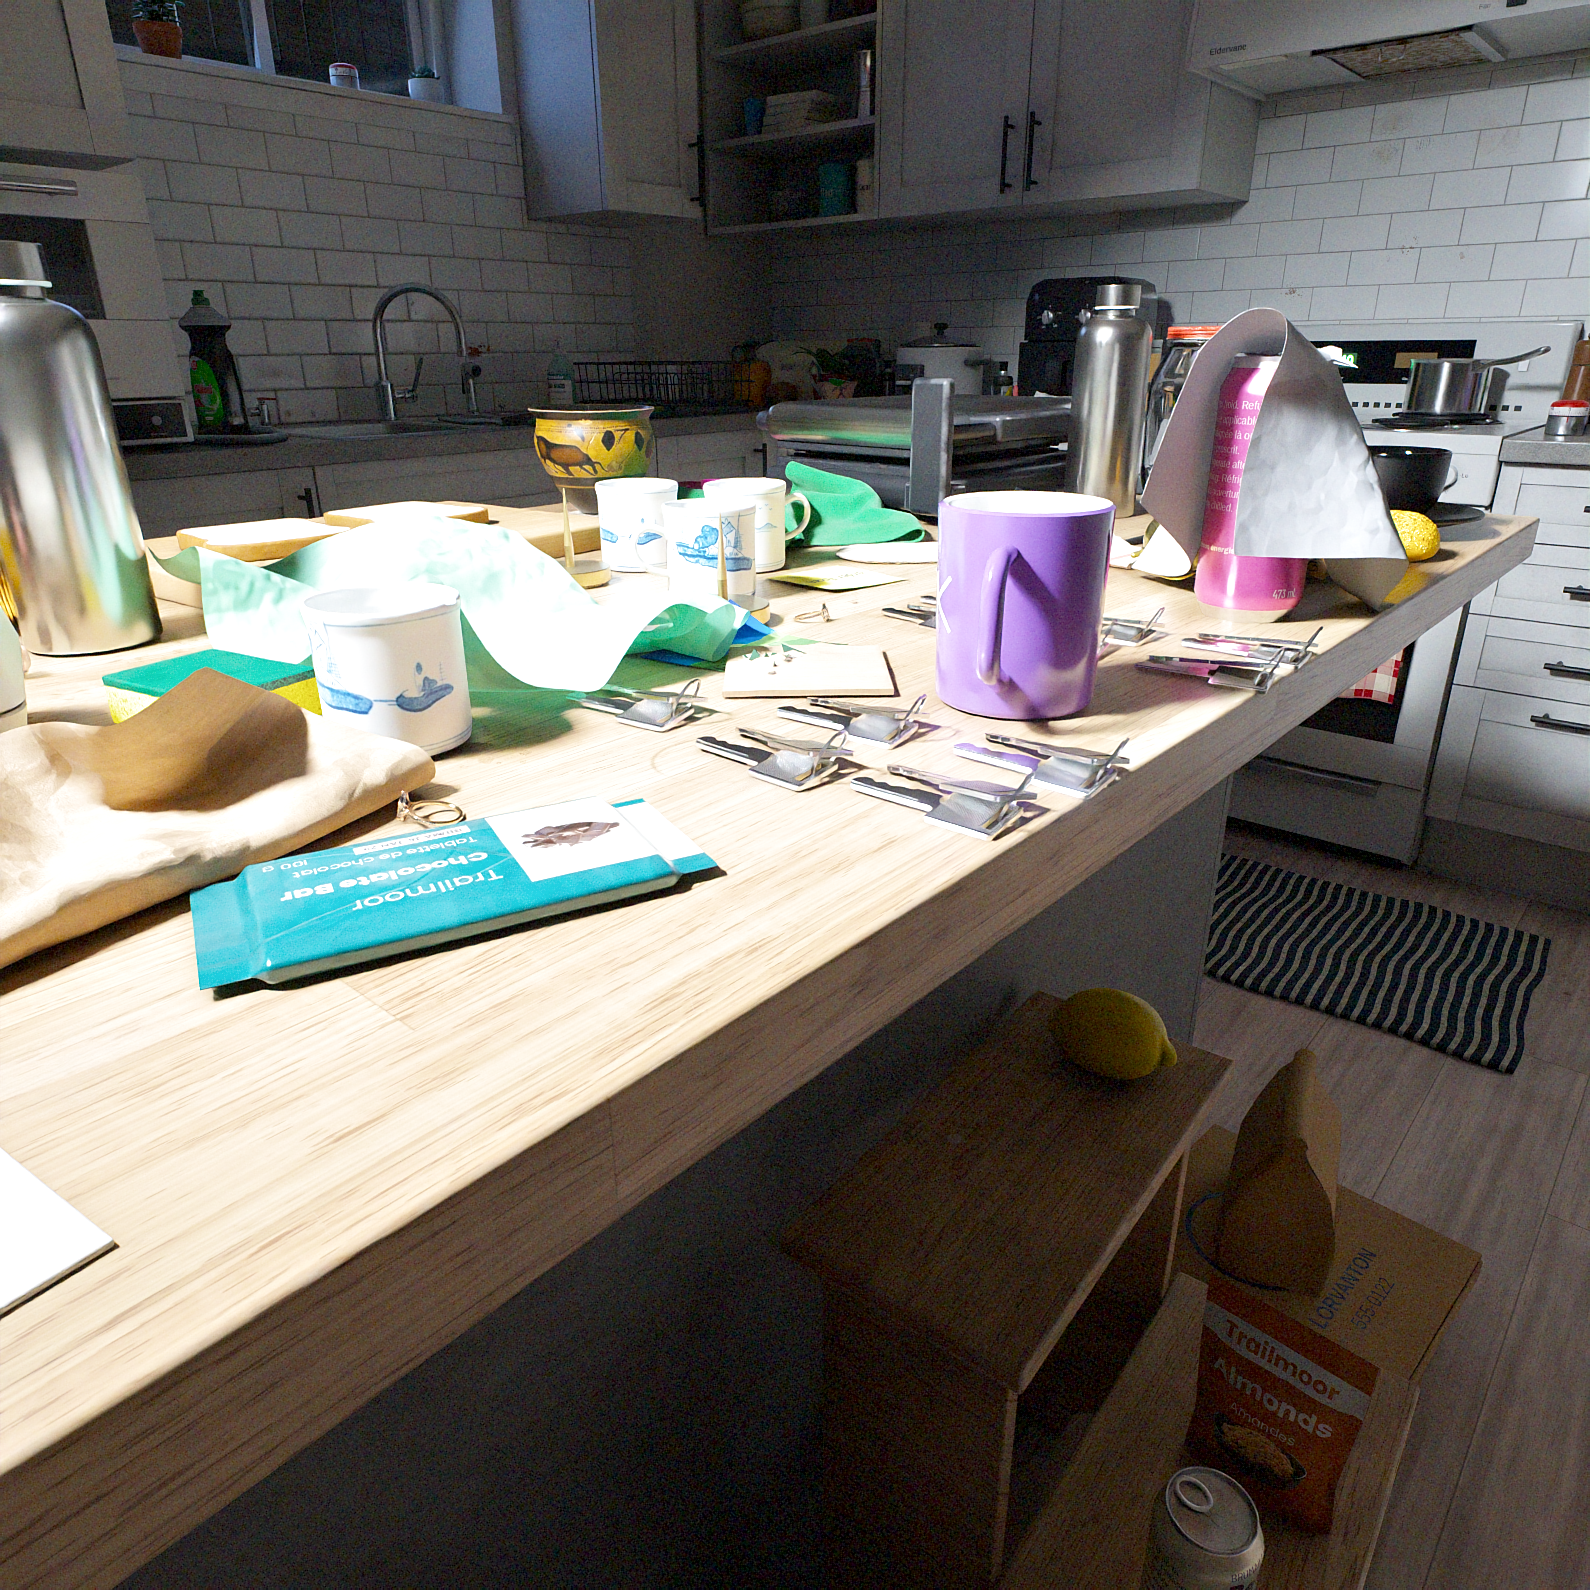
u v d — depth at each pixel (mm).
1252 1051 1807
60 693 574
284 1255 216
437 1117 255
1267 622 699
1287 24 2183
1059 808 422
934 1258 749
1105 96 2578
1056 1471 1136
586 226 3139
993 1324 699
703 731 510
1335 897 2289
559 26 2726
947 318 3352
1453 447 2067
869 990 342
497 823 388
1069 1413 1149
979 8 2709
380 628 446
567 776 457
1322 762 2392
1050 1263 745
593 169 2789
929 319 3393
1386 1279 1256
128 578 647
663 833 391
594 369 3277
